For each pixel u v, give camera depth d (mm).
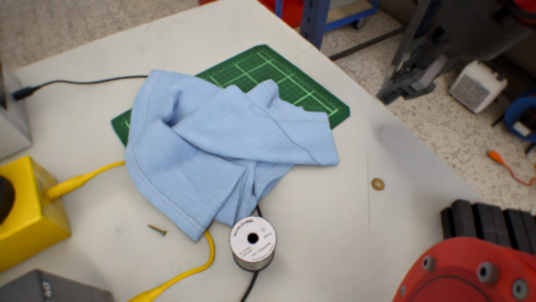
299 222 327
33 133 381
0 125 322
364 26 1957
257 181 338
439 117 1495
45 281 176
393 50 1815
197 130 345
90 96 424
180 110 406
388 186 357
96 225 313
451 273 100
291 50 504
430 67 255
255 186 335
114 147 373
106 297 254
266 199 341
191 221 309
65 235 294
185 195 320
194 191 324
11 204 256
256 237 274
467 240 97
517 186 1269
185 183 329
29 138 365
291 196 345
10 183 266
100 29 1827
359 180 361
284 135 386
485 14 208
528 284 66
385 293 286
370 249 312
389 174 368
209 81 447
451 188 359
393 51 1808
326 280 292
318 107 425
